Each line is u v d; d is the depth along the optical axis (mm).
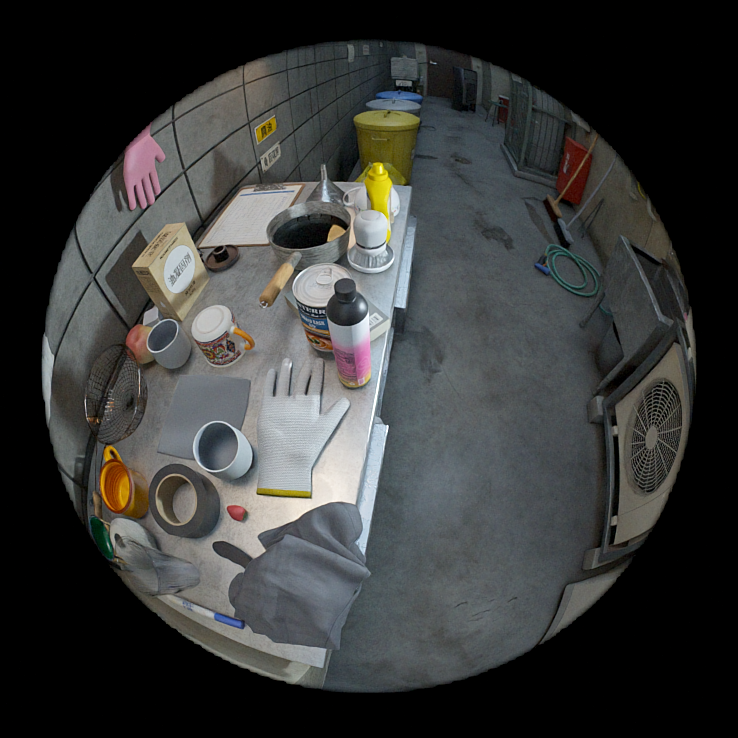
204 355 551
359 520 429
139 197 469
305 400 508
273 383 533
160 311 610
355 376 501
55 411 352
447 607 952
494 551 1058
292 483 448
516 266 1830
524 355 1503
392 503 1182
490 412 1360
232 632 324
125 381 554
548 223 2112
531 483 1189
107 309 521
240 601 342
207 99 553
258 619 336
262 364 567
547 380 1429
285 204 828
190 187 705
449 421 1347
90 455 477
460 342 1547
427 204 2169
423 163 2563
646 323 905
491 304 1669
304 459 459
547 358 1492
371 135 1857
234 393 537
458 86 3407
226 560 394
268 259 710
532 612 880
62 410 383
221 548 390
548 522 1094
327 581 373
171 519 397
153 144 404
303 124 1292
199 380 551
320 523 413
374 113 1870
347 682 737
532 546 1049
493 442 1291
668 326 796
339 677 759
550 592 918
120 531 322
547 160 2279
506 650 773
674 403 691
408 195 841
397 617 941
